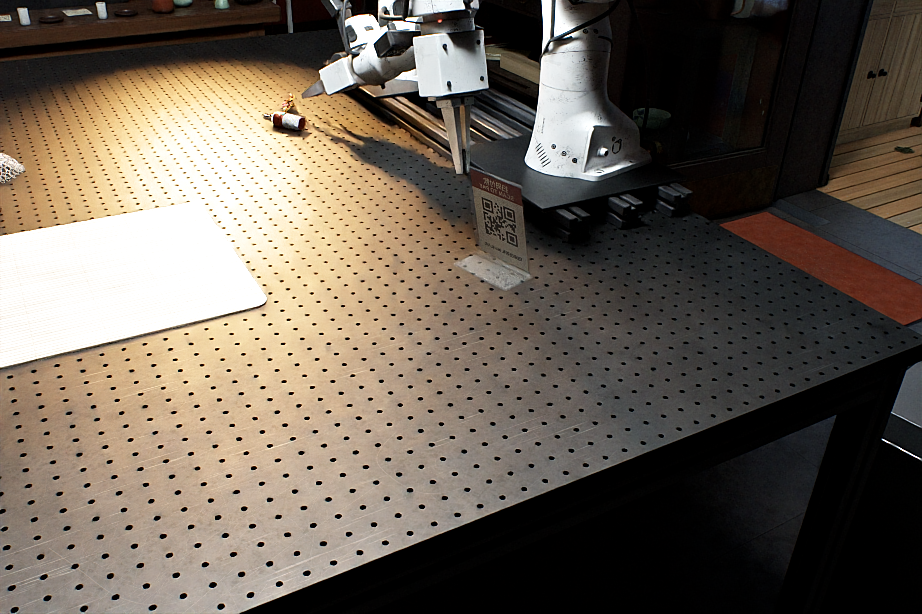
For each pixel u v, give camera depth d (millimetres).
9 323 1058
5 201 1379
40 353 1003
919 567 1368
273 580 724
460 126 1138
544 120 1389
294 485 825
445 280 1185
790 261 3159
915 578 1381
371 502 807
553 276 1202
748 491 2095
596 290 1170
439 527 781
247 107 1825
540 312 1116
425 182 1488
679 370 1008
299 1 5779
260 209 1375
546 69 1353
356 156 1589
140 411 918
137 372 980
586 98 1350
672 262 1247
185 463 848
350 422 910
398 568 769
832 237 3357
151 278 1164
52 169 1501
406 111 1698
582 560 1891
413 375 987
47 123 1708
